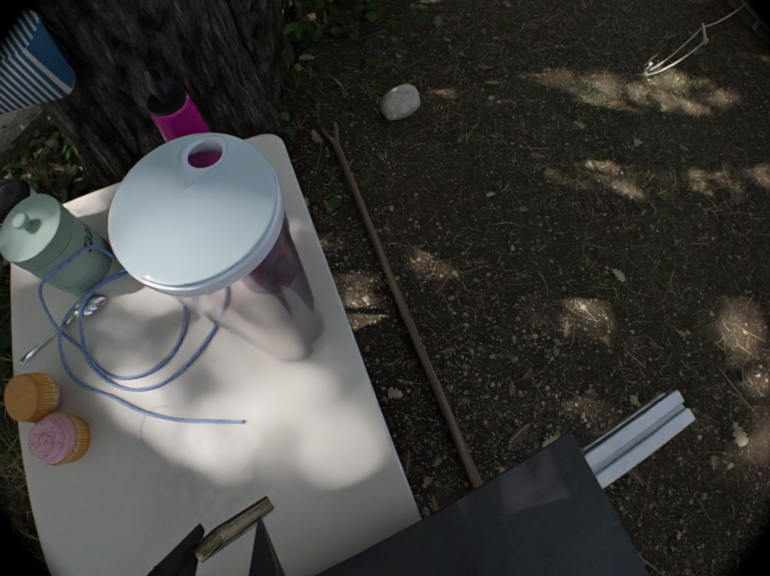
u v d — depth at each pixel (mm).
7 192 441
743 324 1224
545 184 1409
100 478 420
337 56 1629
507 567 361
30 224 416
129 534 399
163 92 243
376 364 1160
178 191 222
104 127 786
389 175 1407
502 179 1411
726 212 1391
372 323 1206
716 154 1494
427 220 1342
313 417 455
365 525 414
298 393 465
